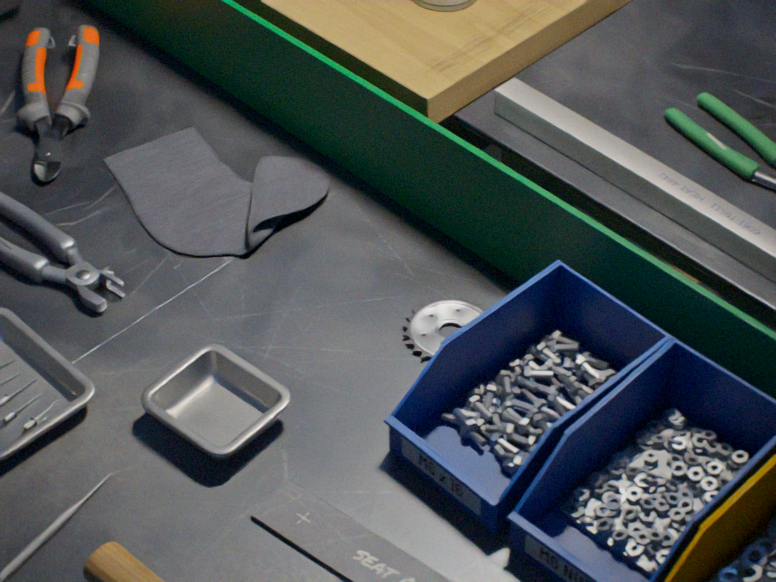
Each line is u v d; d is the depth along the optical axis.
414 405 1.129
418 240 1.295
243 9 1.356
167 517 1.102
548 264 1.217
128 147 1.388
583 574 1.022
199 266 1.279
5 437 1.151
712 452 1.114
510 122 1.400
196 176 1.353
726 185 1.336
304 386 1.186
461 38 1.490
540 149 1.373
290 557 1.077
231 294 1.256
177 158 1.372
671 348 1.112
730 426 1.117
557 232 1.189
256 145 1.385
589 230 1.160
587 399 1.077
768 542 1.058
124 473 1.131
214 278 1.269
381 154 1.308
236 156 1.375
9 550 1.084
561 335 1.196
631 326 1.142
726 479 1.092
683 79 1.440
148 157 1.373
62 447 1.149
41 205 1.336
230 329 1.229
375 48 1.481
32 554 1.079
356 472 1.128
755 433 1.102
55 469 1.134
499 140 1.383
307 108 1.355
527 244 1.224
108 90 1.446
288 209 1.303
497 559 1.072
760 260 1.252
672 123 1.386
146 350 1.215
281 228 1.309
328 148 1.363
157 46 1.492
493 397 1.154
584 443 1.081
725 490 1.018
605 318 1.161
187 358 1.174
